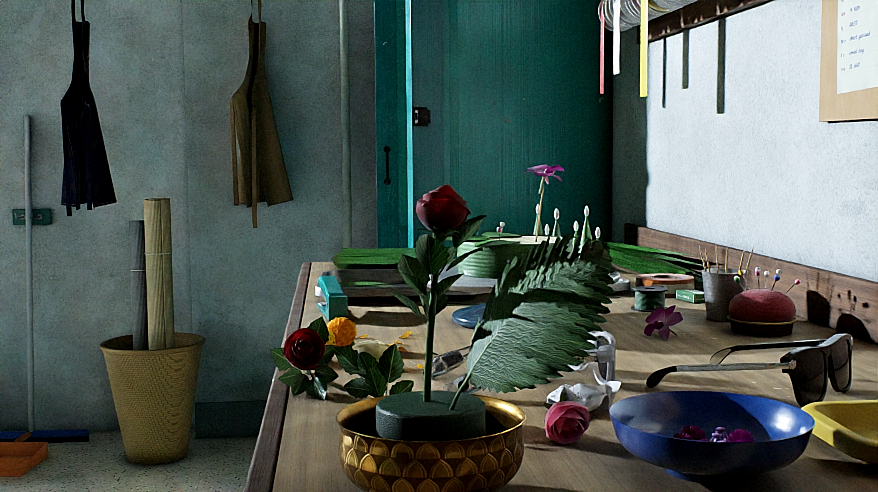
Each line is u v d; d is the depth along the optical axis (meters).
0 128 3.841
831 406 0.810
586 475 0.706
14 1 3.806
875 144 1.189
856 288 1.207
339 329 1.144
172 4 3.870
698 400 0.779
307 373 0.981
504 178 2.234
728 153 1.629
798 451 0.667
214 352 3.845
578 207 2.303
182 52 3.889
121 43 3.862
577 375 1.020
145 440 3.519
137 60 3.874
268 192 3.706
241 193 3.684
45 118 3.856
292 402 0.920
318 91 3.801
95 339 3.950
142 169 3.912
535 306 0.605
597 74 2.292
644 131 2.063
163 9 3.868
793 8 1.392
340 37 3.689
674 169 1.887
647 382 0.965
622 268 1.937
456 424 0.628
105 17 3.847
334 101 3.811
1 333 3.909
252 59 3.668
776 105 1.451
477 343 0.637
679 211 1.864
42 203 3.882
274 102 3.787
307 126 3.808
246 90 3.601
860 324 1.200
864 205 1.216
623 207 2.222
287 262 3.845
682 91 1.837
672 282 1.544
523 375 0.593
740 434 0.713
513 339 0.606
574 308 0.588
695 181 1.780
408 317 1.386
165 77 3.891
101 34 3.851
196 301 3.821
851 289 1.219
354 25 3.794
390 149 3.459
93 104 3.608
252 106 3.623
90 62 3.856
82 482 3.363
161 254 3.521
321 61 3.792
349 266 1.821
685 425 0.772
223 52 3.751
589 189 2.309
